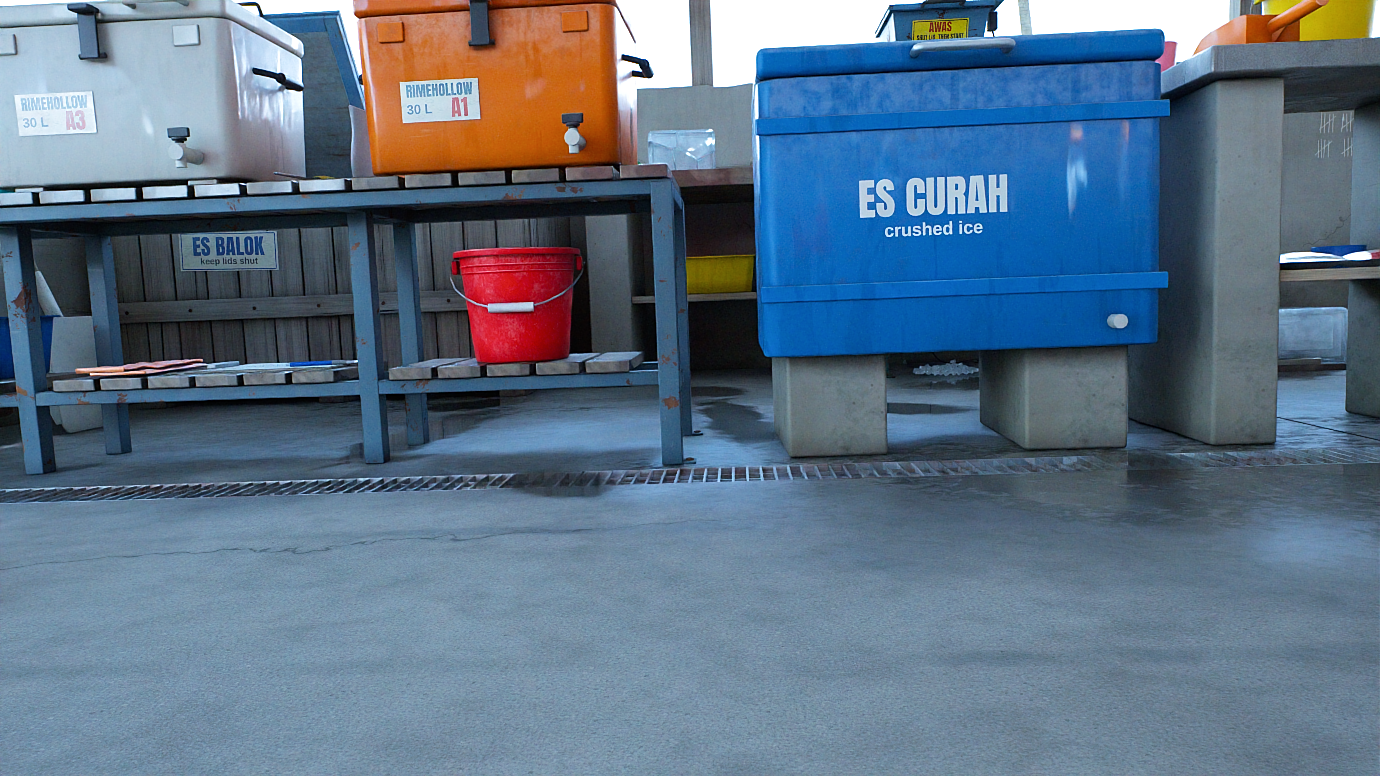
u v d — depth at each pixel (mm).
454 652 888
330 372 1965
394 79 1838
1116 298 1748
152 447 2379
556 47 1810
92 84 1813
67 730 751
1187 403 1911
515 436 2324
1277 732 671
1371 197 2072
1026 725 696
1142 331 1752
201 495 1744
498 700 776
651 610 986
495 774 654
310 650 908
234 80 1823
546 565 1170
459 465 1931
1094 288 1744
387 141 1854
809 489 1562
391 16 1825
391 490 1724
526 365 1947
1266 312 1788
